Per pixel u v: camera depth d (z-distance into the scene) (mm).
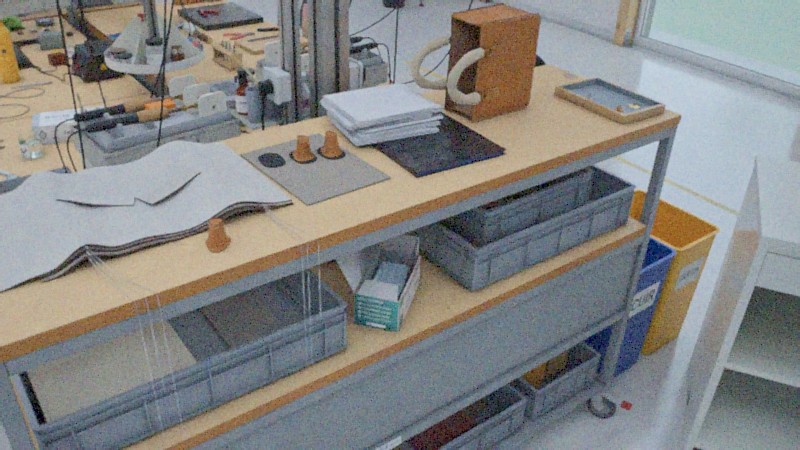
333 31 1727
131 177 1352
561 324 1924
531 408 2132
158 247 1169
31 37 3264
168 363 1261
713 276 3107
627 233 1916
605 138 1642
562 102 1836
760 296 2291
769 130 4647
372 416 1570
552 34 6437
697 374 2302
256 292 1599
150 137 1709
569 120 1729
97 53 2742
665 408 2394
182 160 1374
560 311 1888
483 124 1683
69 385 1200
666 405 2407
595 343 2418
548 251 1782
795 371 1977
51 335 982
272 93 1771
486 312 1646
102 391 1192
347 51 1779
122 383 1211
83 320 1004
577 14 6583
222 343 1444
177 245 1177
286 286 1610
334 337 1427
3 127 2361
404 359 1548
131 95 2654
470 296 1639
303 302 1556
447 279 1695
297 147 1457
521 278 1711
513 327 1773
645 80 5419
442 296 1635
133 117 1707
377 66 2270
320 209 1300
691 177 3968
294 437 1435
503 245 1641
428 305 1603
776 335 2116
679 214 2600
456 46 1678
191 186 1300
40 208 1209
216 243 1162
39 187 1255
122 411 1179
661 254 2382
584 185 1857
